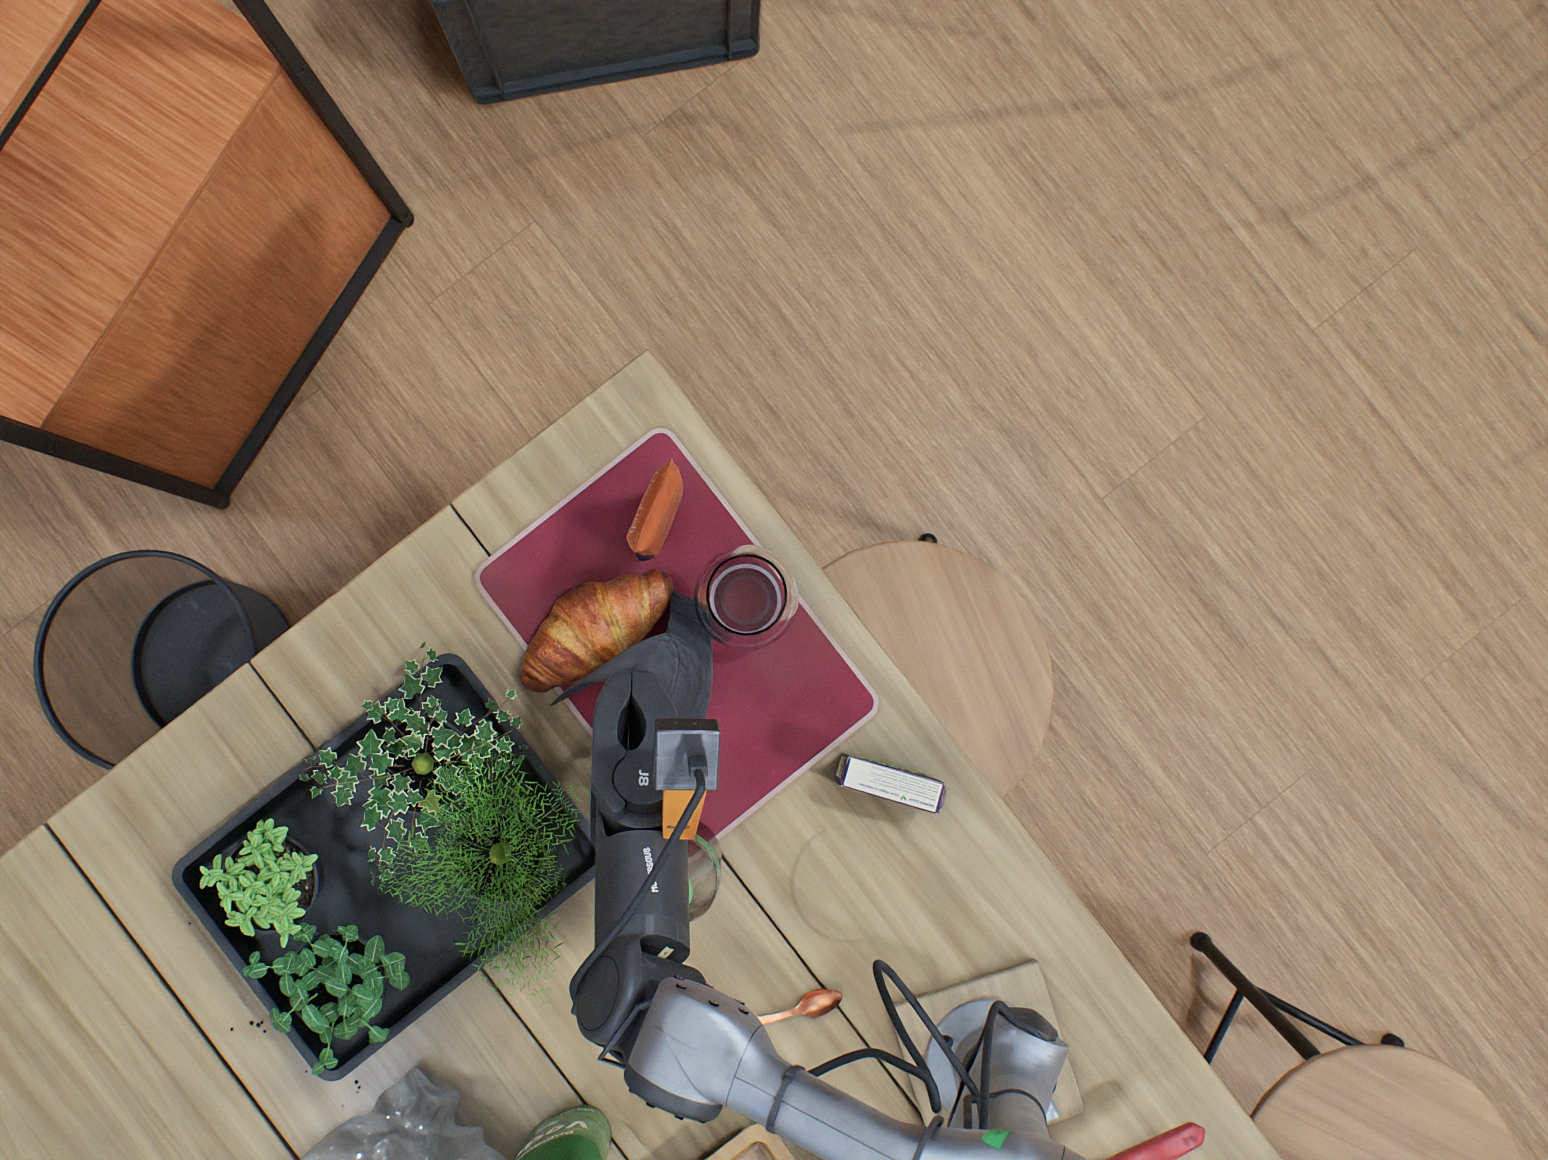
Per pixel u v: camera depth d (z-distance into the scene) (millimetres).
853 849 1463
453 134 2270
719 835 1459
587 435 1483
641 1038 1035
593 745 1181
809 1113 983
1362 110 2271
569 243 2261
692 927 1459
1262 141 2269
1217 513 2241
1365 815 2220
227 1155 1448
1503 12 2279
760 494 1480
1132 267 2260
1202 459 2245
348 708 1469
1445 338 2254
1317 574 2237
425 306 2257
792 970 1457
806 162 2268
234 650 2228
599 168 2267
